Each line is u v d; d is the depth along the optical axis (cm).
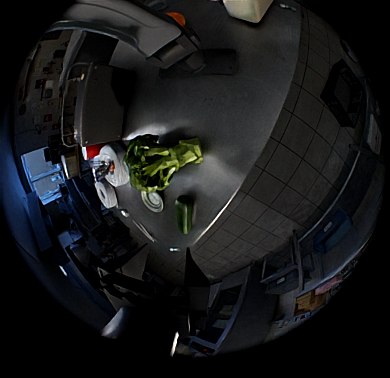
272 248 115.9
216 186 30.1
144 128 35.2
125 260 9.0
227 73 21.1
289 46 12.9
